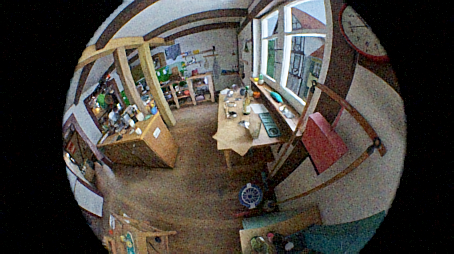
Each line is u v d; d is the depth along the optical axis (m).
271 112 1.015
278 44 0.664
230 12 0.755
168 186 1.257
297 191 0.603
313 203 0.395
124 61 0.531
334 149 0.217
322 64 0.324
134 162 1.225
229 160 0.940
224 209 1.064
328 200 0.282
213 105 2.942
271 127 0.844
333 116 0.297
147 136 0.966
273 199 1.105
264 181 1.160
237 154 1.689
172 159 1.518
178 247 0.561
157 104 1.802
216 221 0.939
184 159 1.643
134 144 0.914
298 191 0.590
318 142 0.313
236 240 0.741
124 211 0.646
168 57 2.139
